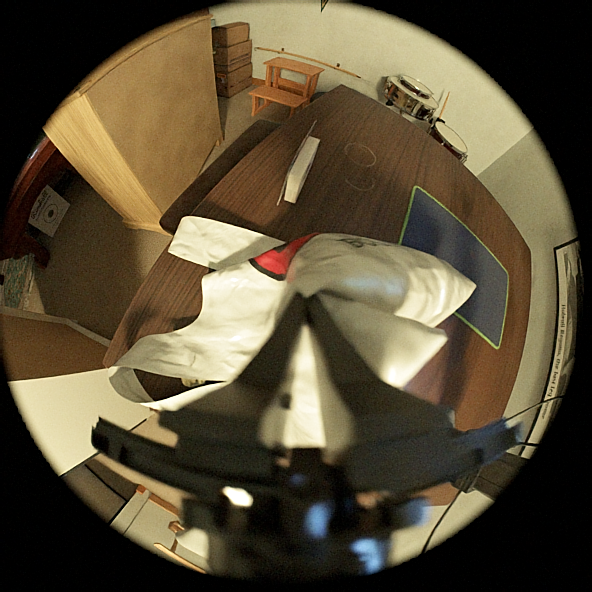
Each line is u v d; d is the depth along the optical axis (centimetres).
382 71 91.6
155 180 78.1
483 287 34.2
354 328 10.2
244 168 32.6
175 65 45.6
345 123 37.6
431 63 61.9
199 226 27.3
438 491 25.6
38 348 39.7
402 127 40.4
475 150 101.1
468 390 30.3
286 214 31.8
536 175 48.2
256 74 139.6
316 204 32.7
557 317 30.2
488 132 78.8
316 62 108.0
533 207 52.6
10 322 35.1
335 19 59.6
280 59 100.6
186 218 27.3
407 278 13.7
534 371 34.1
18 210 48.2
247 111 142.1
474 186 40.5
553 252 37.9
